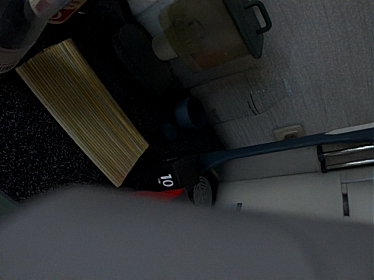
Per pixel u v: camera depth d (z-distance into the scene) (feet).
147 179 1.560
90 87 1.290
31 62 1.021
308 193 1.575
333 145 1.430
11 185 0.899
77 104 1.209
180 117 1.858
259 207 1.720
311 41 1.529
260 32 1.281
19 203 0.918
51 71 1.107
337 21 1.370
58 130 1.125
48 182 1.038
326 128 2.017
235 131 2.387
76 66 1.233
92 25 1.389
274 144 1.602
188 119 1.829
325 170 1.488
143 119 1.628
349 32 1.390
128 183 1.428
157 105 1.770
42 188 1.009
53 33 1.164
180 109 1.855
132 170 1.472
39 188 0.998
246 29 1.148
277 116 2.097
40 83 1.048
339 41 1.458
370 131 1.238
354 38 1.405
